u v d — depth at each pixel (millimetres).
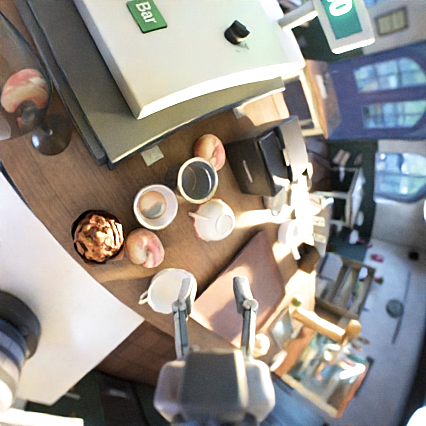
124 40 108
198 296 393
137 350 1293
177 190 280
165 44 126
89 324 320
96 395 726
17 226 212
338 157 1428
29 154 170
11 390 92
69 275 289
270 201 516
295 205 622
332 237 3981
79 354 302
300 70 994
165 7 106
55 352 261
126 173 272
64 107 186
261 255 533
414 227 2145
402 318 1598
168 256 347
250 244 488
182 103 198
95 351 330
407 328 1425
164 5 105
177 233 351
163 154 304
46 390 228
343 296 2661
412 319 1459
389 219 2628
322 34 1598
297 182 528
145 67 128
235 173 392
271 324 722
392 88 1476
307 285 923
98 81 134
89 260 210
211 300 438
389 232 2747
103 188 254
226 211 361
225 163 391
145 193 271
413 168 12173
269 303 646
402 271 2172
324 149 2934
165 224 274
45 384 229
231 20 138
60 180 209
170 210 289
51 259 263
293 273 735
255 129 370
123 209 280
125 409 813
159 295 331
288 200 574
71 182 220
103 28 94
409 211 2139
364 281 2607
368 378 1283
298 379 1876
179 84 148
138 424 741
